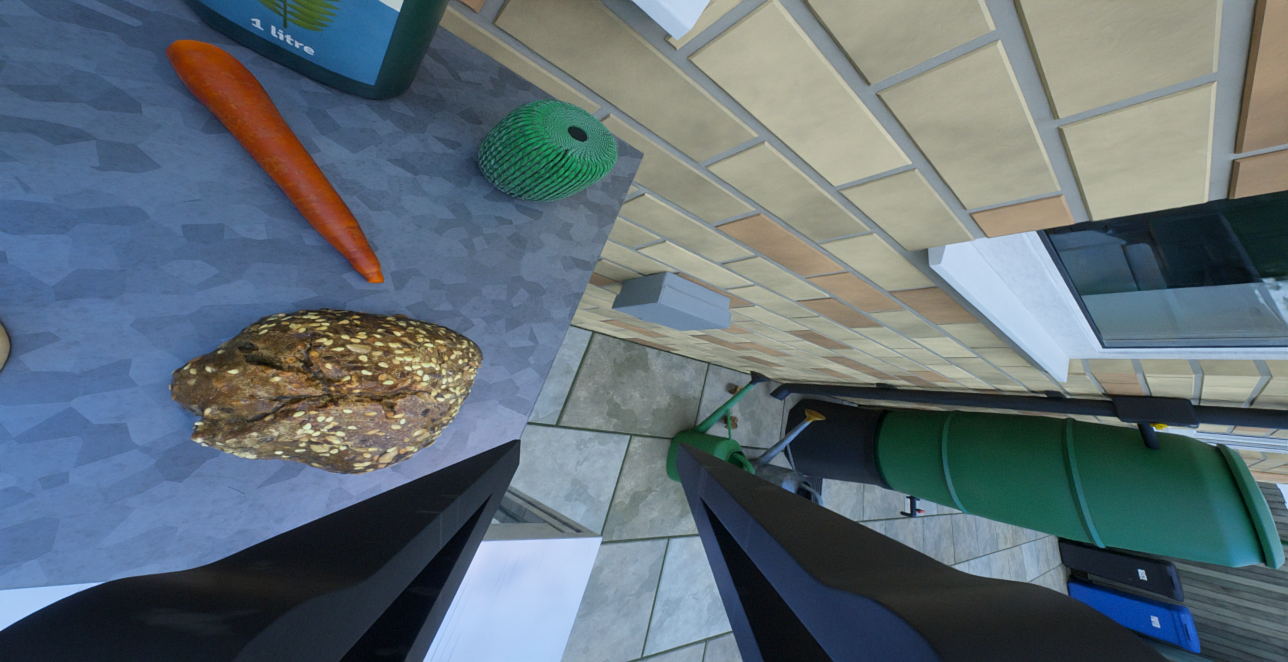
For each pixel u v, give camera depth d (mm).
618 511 1290
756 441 1800
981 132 306
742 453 1387
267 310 191
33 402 146
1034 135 301
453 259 251
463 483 73
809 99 299
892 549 55
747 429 1779
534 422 1185
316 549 51
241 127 182
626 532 1291
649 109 333
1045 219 399
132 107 178
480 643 347
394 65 212
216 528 166
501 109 297
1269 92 243
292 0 175
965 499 1429
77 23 173
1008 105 279
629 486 1336
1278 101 247
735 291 752
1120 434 1294
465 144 273
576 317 1211
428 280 239
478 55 295
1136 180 330
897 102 291
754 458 1767
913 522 2620
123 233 168
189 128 188
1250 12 207
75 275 158
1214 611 4418
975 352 927
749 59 274
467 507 72
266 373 161
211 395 160
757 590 67
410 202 242
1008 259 555
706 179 419
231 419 164
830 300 722
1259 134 271
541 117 228
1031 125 293
